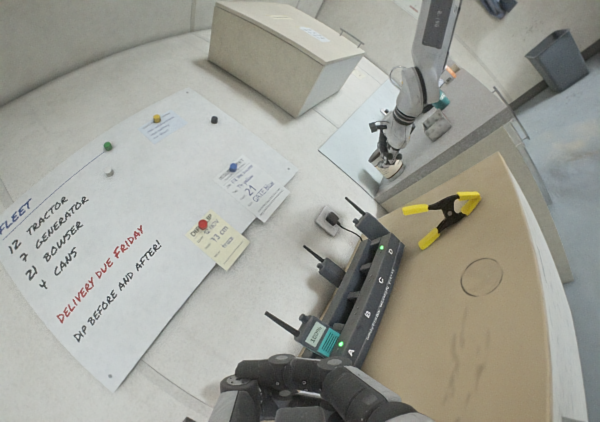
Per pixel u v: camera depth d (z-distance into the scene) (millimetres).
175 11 691
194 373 386
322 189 749
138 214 449
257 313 504
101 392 276
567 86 724
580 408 143
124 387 305
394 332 298
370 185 864
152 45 726
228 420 68
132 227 432
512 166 407
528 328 123
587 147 532
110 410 267
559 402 86
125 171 469
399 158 495
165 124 571
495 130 384
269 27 574
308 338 318
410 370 218
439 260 318
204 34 910
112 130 488
